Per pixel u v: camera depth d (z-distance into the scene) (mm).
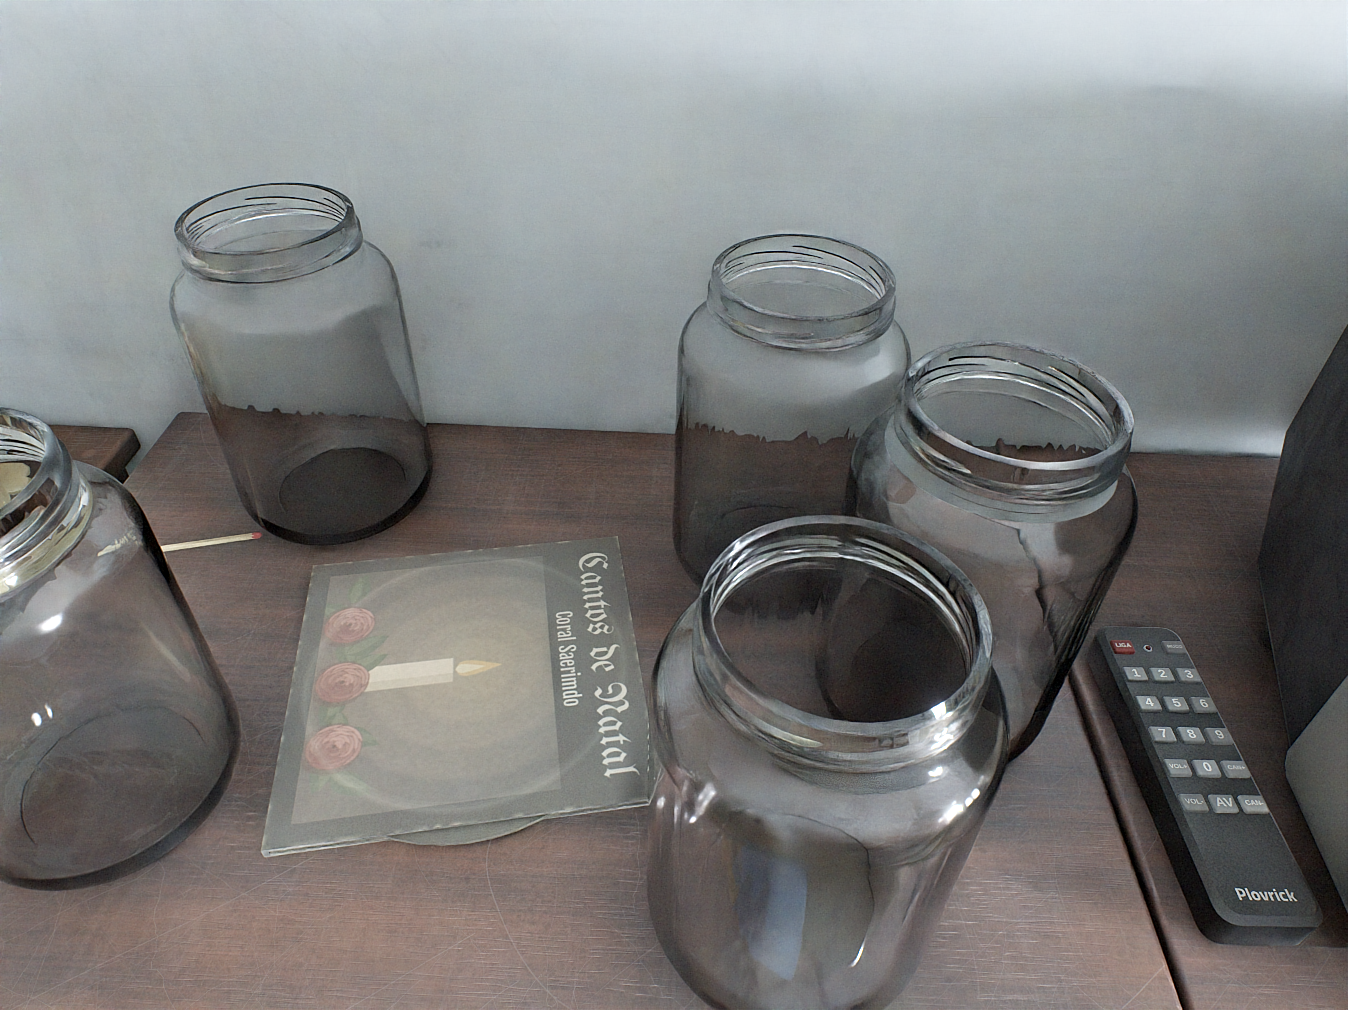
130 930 394
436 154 558
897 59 510
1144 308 602
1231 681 506
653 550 575
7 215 598
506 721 471
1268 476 642
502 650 505
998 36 500
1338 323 602
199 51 526
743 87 524
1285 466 545
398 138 553
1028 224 568
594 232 586
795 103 528
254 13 511
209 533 578
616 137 546
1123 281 590
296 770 447
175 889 408
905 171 551
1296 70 504
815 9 496
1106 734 479
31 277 627
